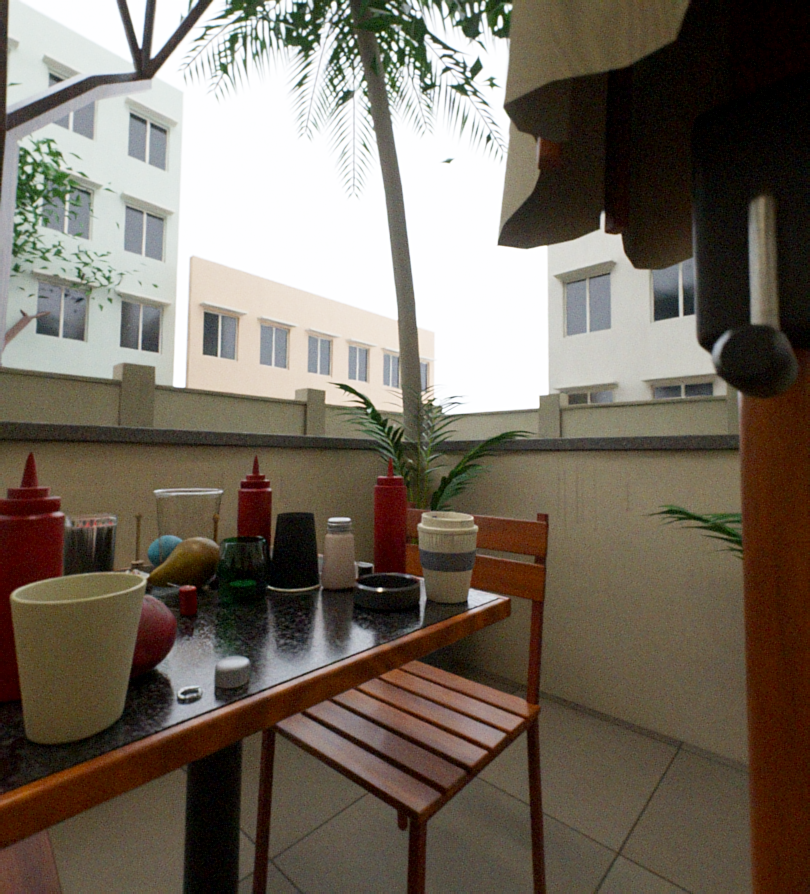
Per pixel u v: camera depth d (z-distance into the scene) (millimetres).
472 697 1035
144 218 15833
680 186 418
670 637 1700
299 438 1999
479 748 844
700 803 1362
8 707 400
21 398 4514
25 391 4538
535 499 2072
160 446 1621
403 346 5876
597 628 1872
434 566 696
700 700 1631
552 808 1336
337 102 7930
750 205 239
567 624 1953
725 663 1588
